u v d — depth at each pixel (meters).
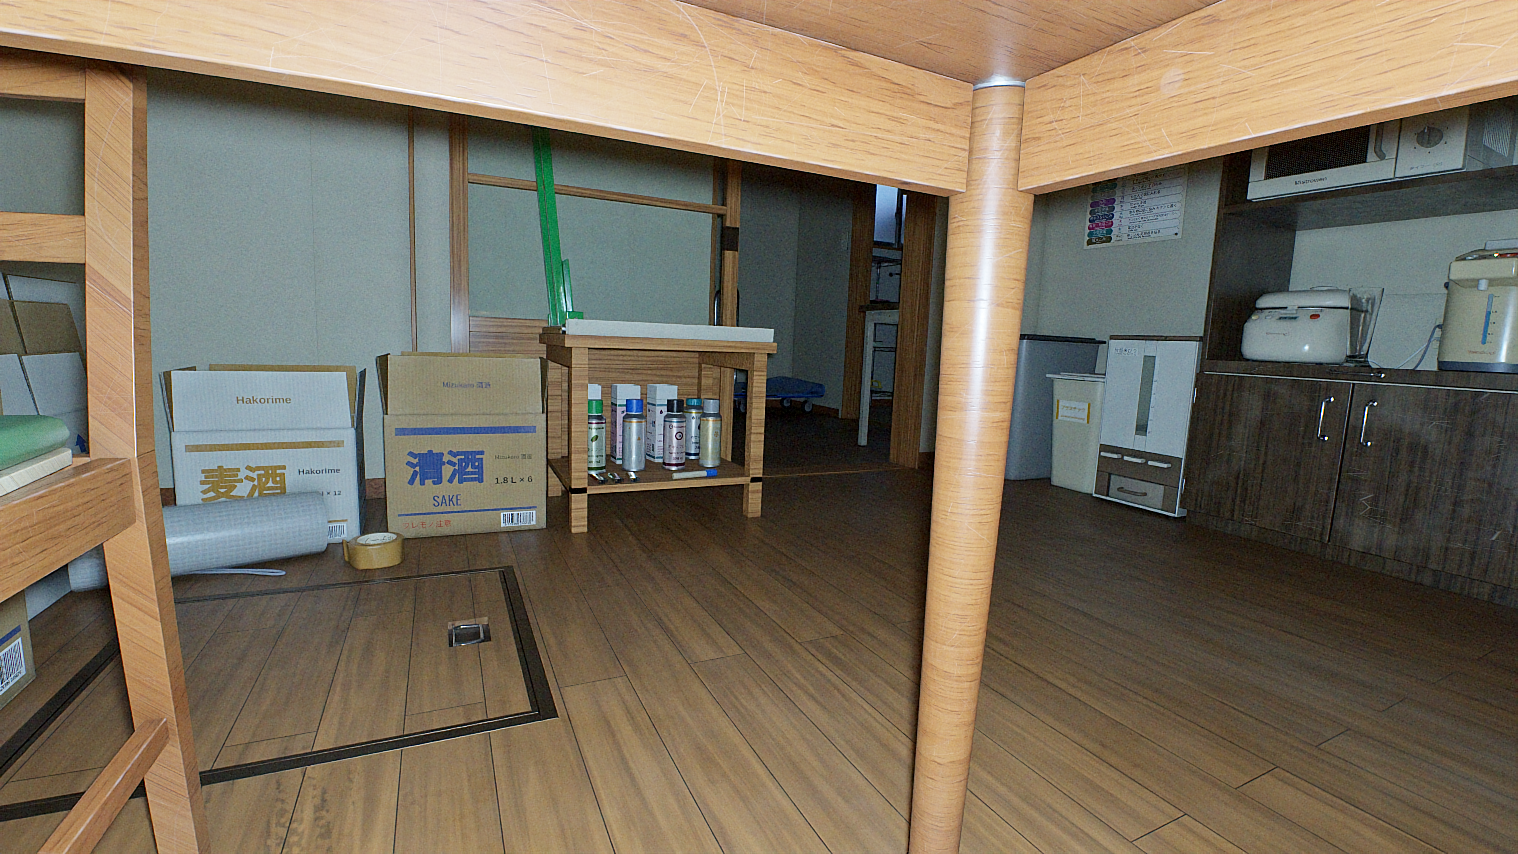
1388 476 1.538
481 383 1.592
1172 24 0.334
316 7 0.274
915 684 0.992
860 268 4.469
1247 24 0.302
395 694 0.902
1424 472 1.477
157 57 0.257
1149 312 2.559
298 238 1.766
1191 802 0.740
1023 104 0.430
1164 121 0.340
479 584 1.314
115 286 0.464
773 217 4.966
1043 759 0.816
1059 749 0.838
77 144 1.476
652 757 0.793
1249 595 1.415
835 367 4.639
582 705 0.898
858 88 0.395
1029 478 2.639
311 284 1.794
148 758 0.485
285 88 1.705
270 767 0.734
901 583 1.419
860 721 0.888
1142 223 2.570
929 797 0.510
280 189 1.732
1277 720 0.916
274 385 1.412
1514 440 1.338
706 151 0.373
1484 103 1.451
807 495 2.211
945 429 0.476
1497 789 0.764
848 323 4.487
